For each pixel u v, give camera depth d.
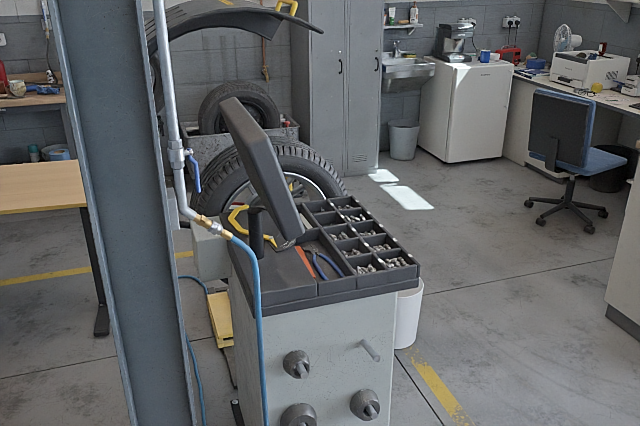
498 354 2.639
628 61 4.240
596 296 3.074
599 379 2.484
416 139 5.008
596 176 4.362
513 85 4.874
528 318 2.894
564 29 5.006
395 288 1.651
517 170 4.819
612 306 2.849
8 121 4.185
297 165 2.107
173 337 1.267
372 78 4.399
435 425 2.248
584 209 4.096
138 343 1.245
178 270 3.341
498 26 5.141
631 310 2.737
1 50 3.987
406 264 1.682
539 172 4.755
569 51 4.503
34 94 3.734
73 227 3.865
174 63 4.388
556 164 3.700
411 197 4.306
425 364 2.578
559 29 4.781
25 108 3.673
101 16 0.964
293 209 1.425
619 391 2.416
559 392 2.412
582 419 2.274
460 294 3.098
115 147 1.059
